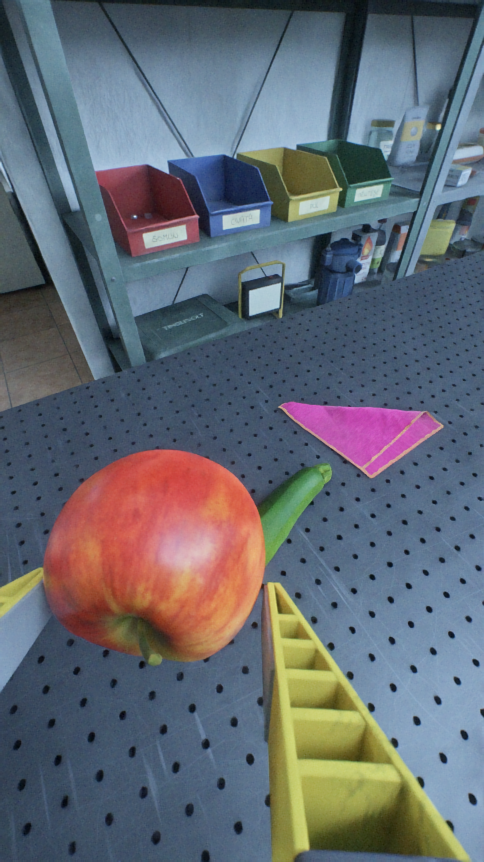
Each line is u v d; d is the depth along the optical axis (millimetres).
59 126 483
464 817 243
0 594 99
